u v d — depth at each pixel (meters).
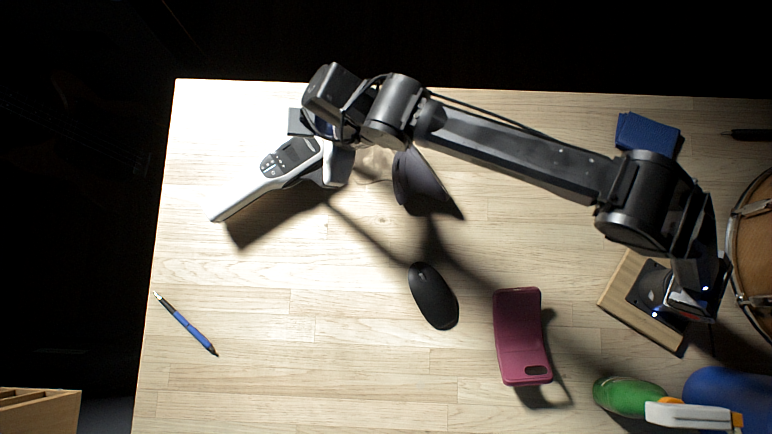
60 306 1.789
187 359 0.867
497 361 0.862
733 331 0.866
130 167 1.602
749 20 1.958
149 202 1.853
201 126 0.943
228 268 0.895
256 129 0.941
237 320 0.878
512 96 0.947
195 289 0.889
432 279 0.867
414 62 1.941
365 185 0.919
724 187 0.912
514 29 1.961
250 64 1.947
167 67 1.675
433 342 0.868
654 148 0.914
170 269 0.895
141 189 1.661
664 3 1.975
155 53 1.586
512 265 0.891
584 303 0.877
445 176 0.921
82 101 1.409
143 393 0.858
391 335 0.871
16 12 1.393
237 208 0.867
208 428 0.847
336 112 0.643
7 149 1.245
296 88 0.954
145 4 1.463
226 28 1.974
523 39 1.954
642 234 0.522
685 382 0.848
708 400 0.779
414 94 0.599
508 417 0.845
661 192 0.526
